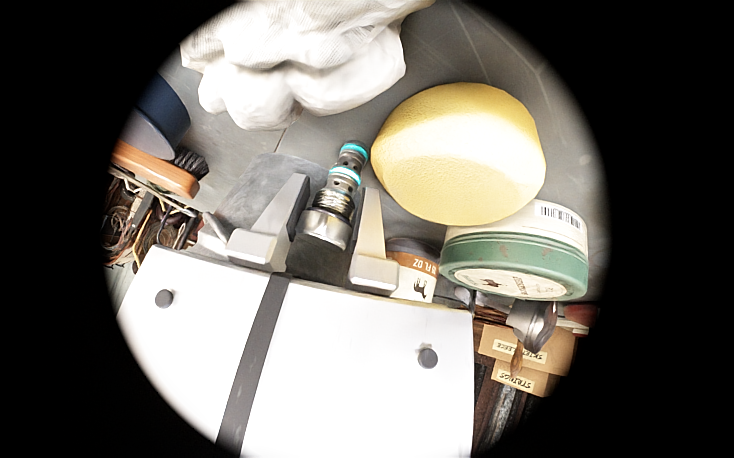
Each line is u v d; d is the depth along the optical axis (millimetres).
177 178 187
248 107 52
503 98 55
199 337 51
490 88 57
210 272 62
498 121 53
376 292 80
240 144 158
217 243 124
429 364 56
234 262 78
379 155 79
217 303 57
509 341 687
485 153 56
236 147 164
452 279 171
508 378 660
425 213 100
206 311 56
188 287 58
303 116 110
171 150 133
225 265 65
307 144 134
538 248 95
